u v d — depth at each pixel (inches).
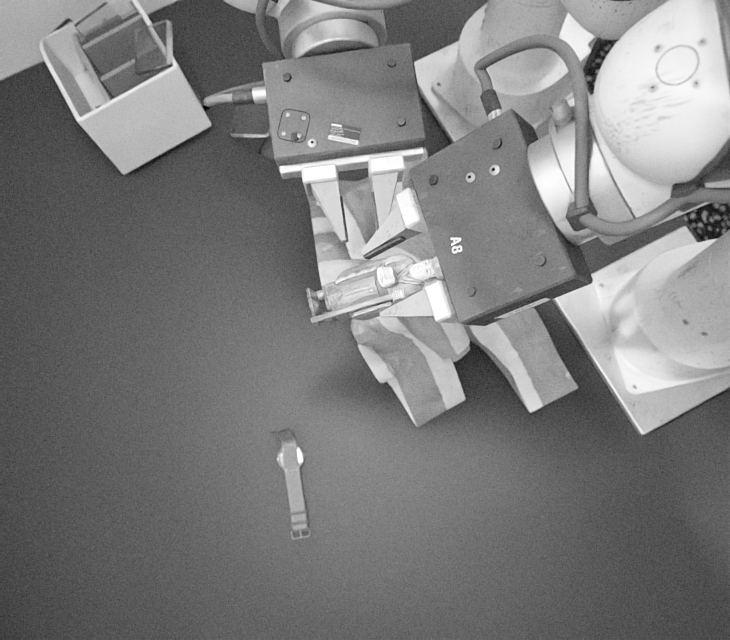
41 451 25.97
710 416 25.23
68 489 25.52
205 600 24.21
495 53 13.89
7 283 27.98
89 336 27.18
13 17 28.20
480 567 24.11
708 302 19.82
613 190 11.72
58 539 25.03
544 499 24.66
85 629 24.12
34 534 25.12
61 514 25.28
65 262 28.13
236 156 29.17
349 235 25.75
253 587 24.26
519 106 26.33
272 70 16.63
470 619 23.66
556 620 23.53
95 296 27.65
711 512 24.29
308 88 16.56
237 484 25.30
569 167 11.95
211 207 28.54
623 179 11.56
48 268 28.09
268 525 24.84
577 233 12.86
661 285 22.98
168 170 29.12
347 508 24.88
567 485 24.76
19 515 25.33
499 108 14.34
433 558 24.27
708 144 9.33
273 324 26.98
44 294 27.77
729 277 18.45
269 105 16.52
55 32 28.15
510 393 25.79
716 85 8.94
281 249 27.86
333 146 16.36
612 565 23.94
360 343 25.78
